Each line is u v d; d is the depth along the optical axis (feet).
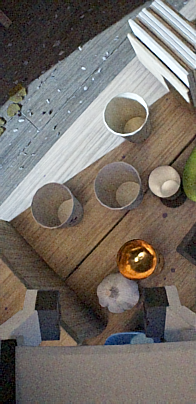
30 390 0.439
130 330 2.084
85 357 0.484
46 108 5.787
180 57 1.851
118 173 2.096
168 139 2.193
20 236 2.286
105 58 5.668
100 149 2.285
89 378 0.455
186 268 2.062
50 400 0.427
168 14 1.896
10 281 1.764
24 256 2.062
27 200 2.351
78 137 2.331
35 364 0.474
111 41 5.698
